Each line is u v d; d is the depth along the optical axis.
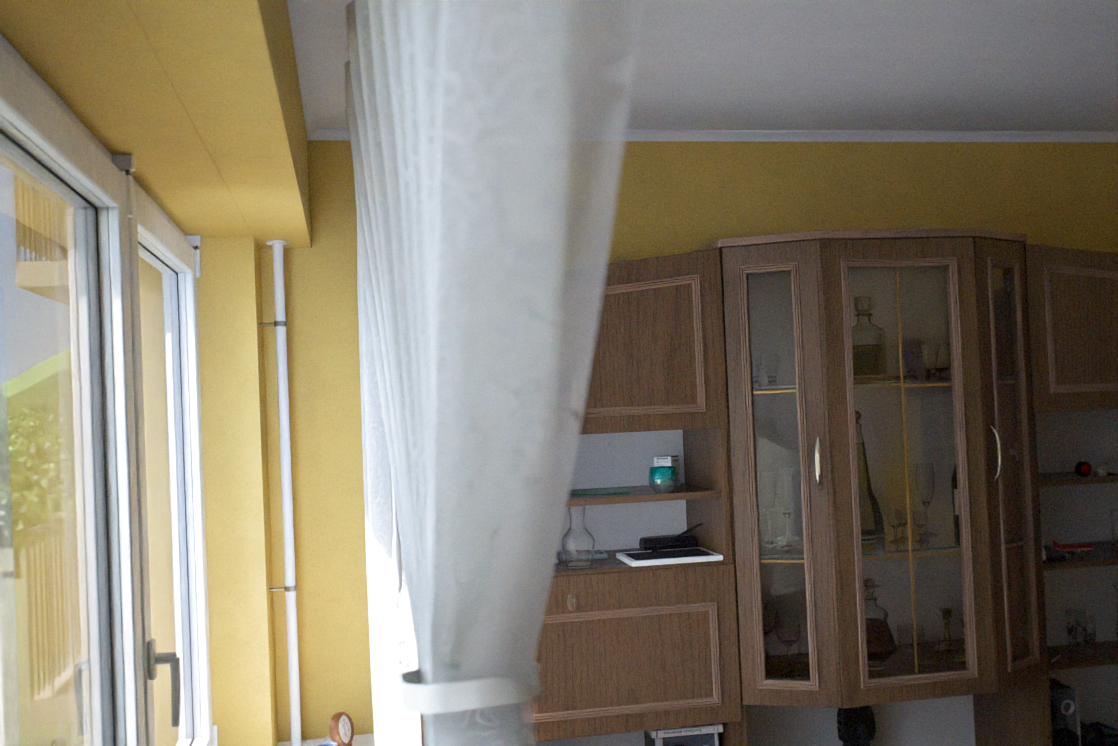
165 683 2.311
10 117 1.276
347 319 3.092
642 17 2.289
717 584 2.886
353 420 3.087
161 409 2.393
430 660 0.848
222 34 1.329
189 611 2.678
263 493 2.839
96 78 1.479
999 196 3.478
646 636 2.846
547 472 0.679
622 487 3.173
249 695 2.803
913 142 3.429
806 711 3.295
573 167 3.225
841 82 2.835
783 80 2.795
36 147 1.420
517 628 0.809
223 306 2.819
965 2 2.282
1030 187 3.499
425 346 0.745
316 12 2.181
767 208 3.333
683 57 2.570
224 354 2.816
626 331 2.860
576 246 3.220
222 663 2.793
